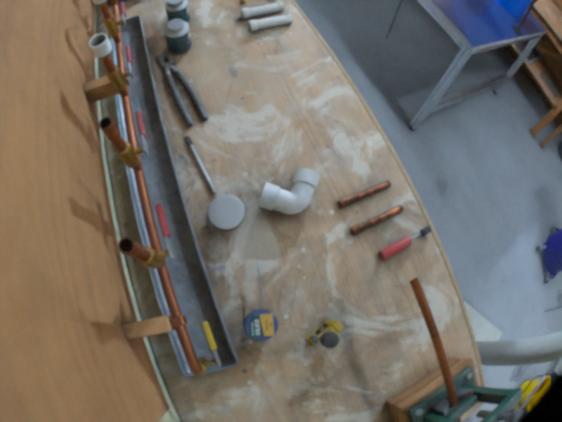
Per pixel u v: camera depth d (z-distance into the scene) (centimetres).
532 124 170.7
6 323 15.4
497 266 125.4
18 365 13.8
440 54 202.0
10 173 24.3
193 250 57.2
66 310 25.1
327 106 72.8
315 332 48.5
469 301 118.7
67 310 25.3
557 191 141.8
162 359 46.8
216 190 63.4
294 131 69.7
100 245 41.9
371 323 49.1
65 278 28.0
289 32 85.3
